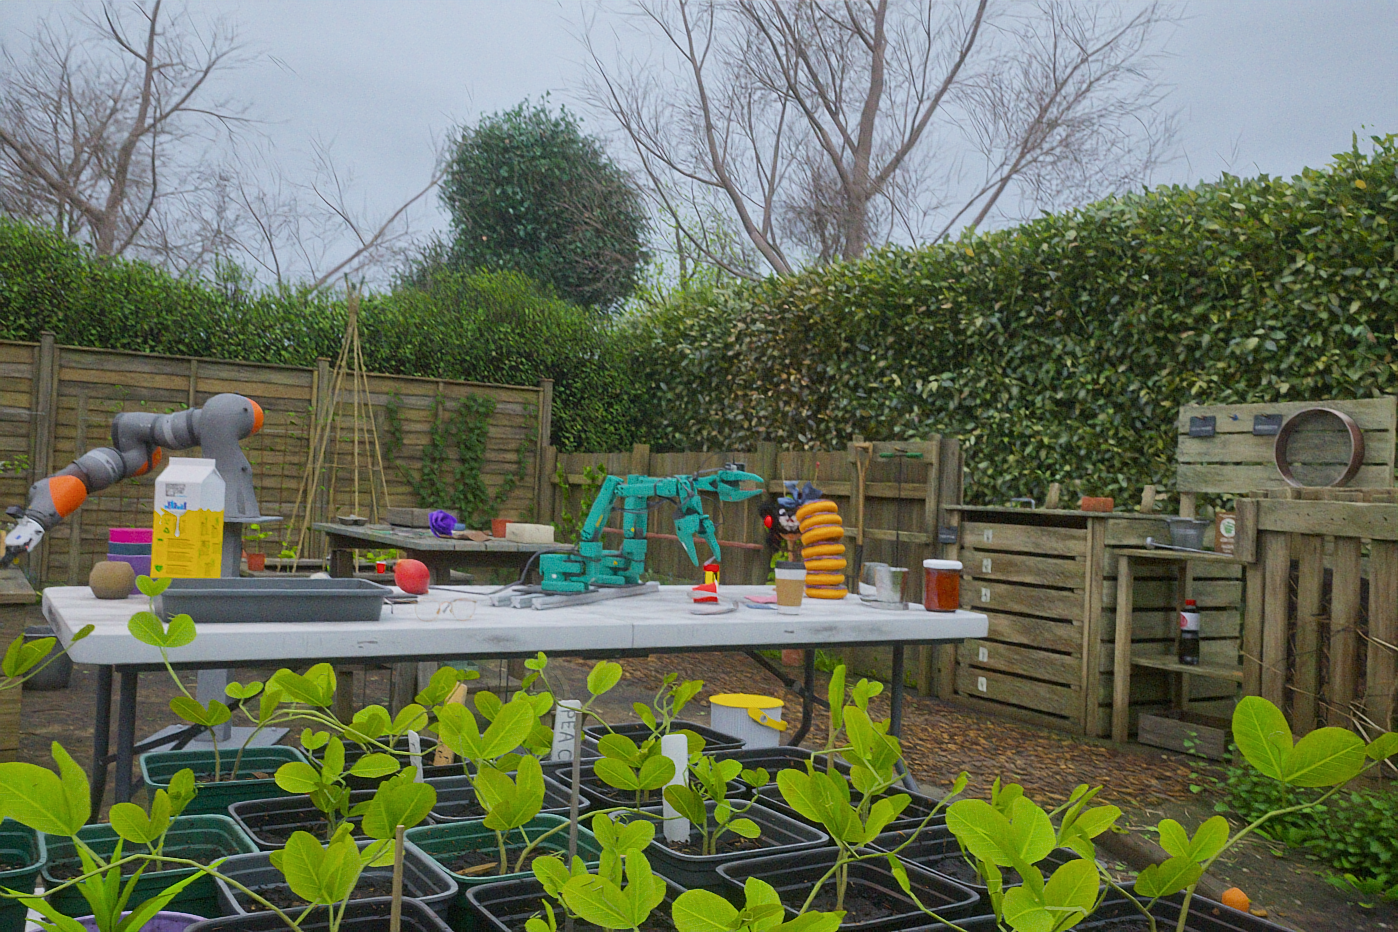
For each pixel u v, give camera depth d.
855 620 2.528
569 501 10.225
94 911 0.444
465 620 2.173
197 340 9.872
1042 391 7.742
